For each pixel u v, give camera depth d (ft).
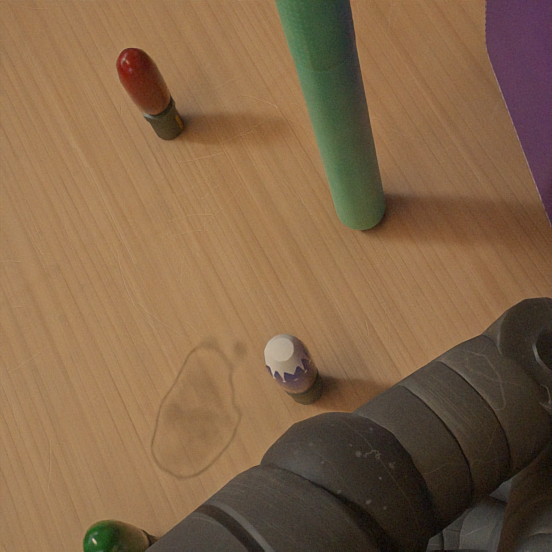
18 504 0.941
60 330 0.996
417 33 1.042
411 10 1.053
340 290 0.958
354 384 0.923
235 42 1.079
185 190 1.027
